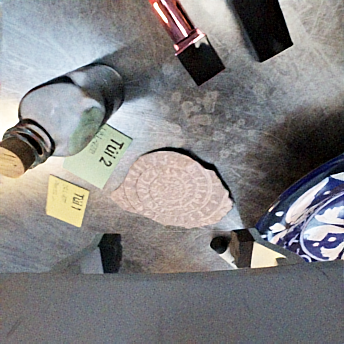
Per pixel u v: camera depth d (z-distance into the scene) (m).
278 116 0.157
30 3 0.128
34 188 0.232
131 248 0.280
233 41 0.131
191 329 0.058
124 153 0.191
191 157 0.187
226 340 0.055
